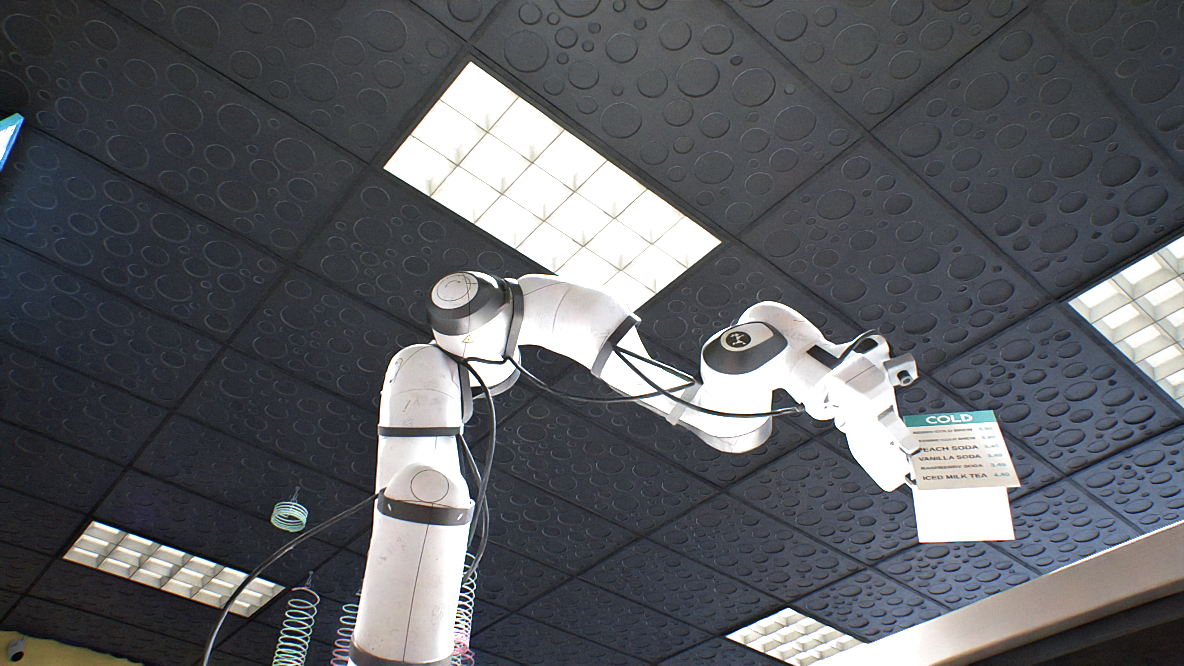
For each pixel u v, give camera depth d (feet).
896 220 10.545
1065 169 10.017
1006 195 10.277
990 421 3.311
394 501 3.200
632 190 10.329
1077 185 10.161
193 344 12.207
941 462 3.147
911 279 11.243
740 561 16.530
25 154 9.923
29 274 11.283
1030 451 13.895
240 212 10.513
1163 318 11.698
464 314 3.889
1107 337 12.003
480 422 13.466
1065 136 9.684
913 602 17.693
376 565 3.219
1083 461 14.152
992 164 9.955
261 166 10.040
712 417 3.814
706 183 10.150
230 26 8.787
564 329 3.989
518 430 13.640
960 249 10.880
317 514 15.443
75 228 10.721
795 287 11.327
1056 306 11.557
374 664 2.970
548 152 10.036
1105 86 9.205
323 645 19.319
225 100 9.405
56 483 14.751
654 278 11.408
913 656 2.549
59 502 15.184
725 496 14.929
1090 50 8.925
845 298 11.521
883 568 16.695
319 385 12.830
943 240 10.785
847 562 16.511
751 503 15.071
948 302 11.559
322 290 11.445
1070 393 12.911
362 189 10.253
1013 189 10.207
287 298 11.556
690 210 10.416
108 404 13.223
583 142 9.717
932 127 9.621
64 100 9.423
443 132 9.853
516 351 4.280
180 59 9.055
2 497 15.118
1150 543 2.194
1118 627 2.222
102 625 18.712
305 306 11.662
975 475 3.042
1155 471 14.313
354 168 10.037
